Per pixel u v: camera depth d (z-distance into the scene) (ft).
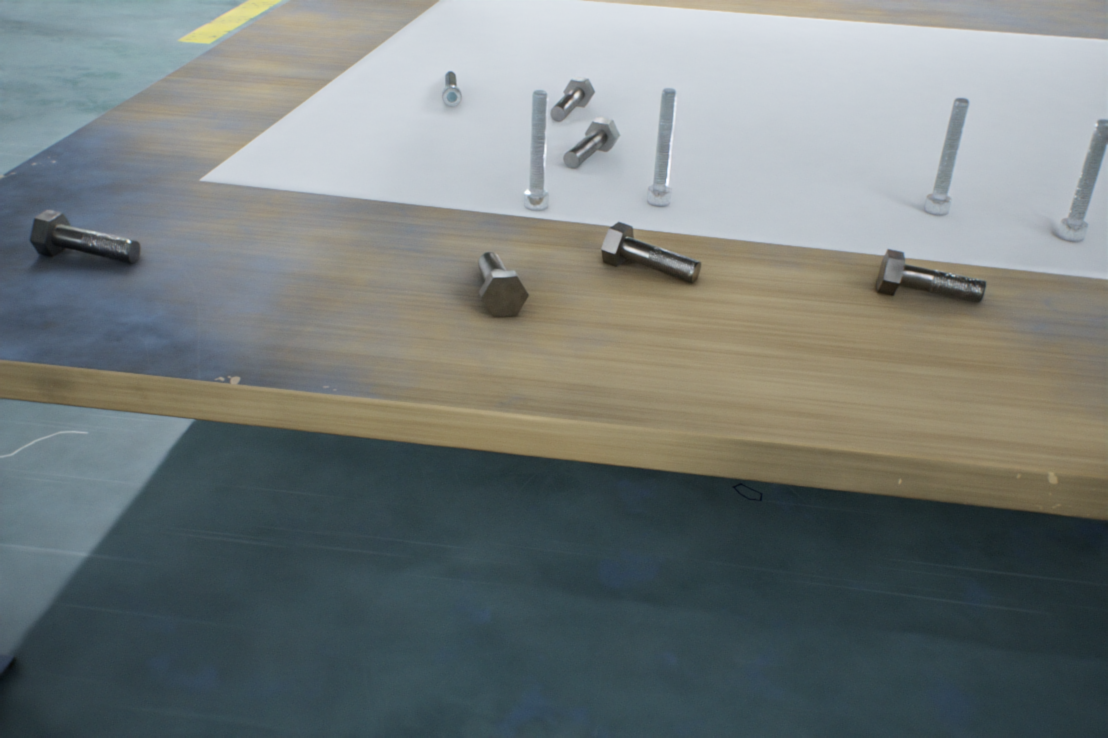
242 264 1.570
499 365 1.349
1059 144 2.188
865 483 1.238
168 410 1.320
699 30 2.924
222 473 2.239
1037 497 1.216
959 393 1.334
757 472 1.250
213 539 2.059
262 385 1.289
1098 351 1.441
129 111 2.147
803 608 1.957
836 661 1.848
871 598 1.988
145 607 1.897
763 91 2.442
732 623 1.917
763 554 2.082
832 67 2.643
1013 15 3.228
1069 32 3.058
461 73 2.475
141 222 1.684
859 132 2.210
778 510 2.203
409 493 2.204
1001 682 1.823
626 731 1.701
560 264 1.612
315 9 2.964
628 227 1.599
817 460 1.231
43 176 1.832
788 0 3.305
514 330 1.430
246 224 1.694
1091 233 1.791
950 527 2.178
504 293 1.444
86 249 1.547
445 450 2.340
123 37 5.180
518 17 2.975
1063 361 1.414
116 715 1.692
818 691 1.788
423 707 1.727
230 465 2.264
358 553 2.039
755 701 1.764
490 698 1.748
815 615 1.943
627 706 1.744
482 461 2.310
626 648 1.854
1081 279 1.636
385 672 1.787
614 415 1.261
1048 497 1.214
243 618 1.882
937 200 1.821
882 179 1.977
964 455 1.217
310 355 1.353
